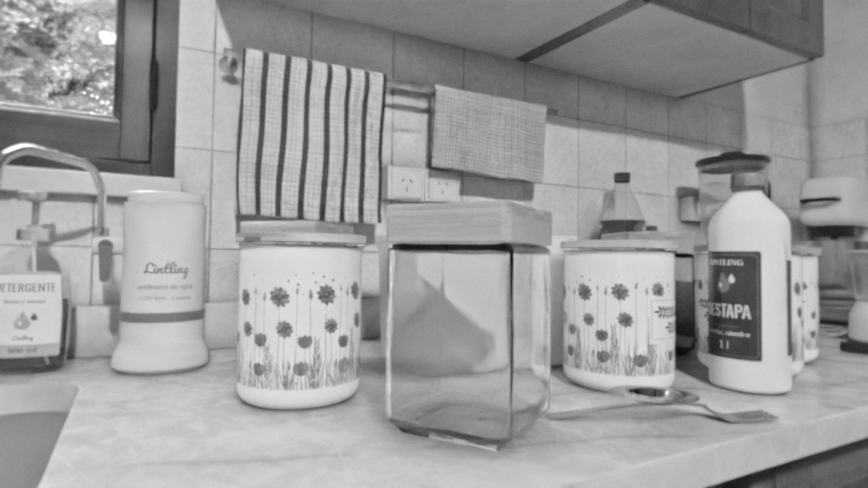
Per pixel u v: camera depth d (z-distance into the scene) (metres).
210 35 0.819
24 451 0.573
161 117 0.836
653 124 1.300
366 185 0.865
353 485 0.330
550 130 1.142
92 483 0.328
